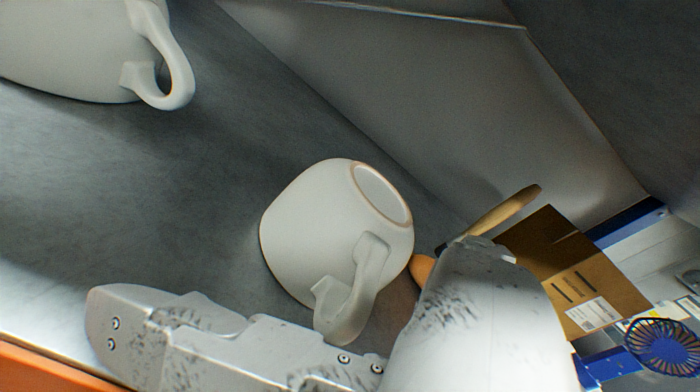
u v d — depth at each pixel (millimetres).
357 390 61
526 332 57
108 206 137
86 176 140
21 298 97
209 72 302
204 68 301
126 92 182
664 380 1559
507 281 75
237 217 190
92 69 157
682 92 300
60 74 151
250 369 60
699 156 365
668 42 265
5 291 95
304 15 500
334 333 134
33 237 110
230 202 195
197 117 234
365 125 597
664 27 256
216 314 77
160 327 72
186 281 139
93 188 138
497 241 600
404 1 477
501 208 349
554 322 61
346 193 164
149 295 81
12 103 139
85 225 125
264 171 248
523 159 608
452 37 499
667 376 1559
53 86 153
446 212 625
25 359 90
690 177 423
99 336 79
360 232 157
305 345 72
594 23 326
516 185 642
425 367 52
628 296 455
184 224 159
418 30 498
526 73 520
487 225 359
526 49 500
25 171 123
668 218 5396
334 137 443
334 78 552
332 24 504
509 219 693
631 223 614
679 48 260
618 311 473
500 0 466
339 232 156
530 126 570
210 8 452
